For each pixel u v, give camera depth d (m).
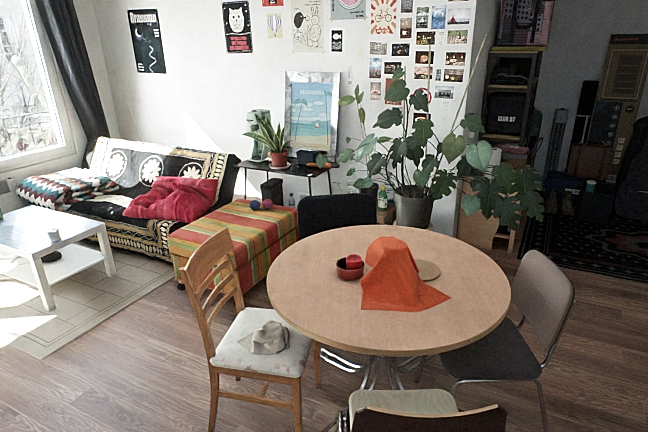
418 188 3.318
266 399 1.921
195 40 4.103
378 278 1.807
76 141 4.609
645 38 4.185
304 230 2.648
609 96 4.485
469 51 3.074
